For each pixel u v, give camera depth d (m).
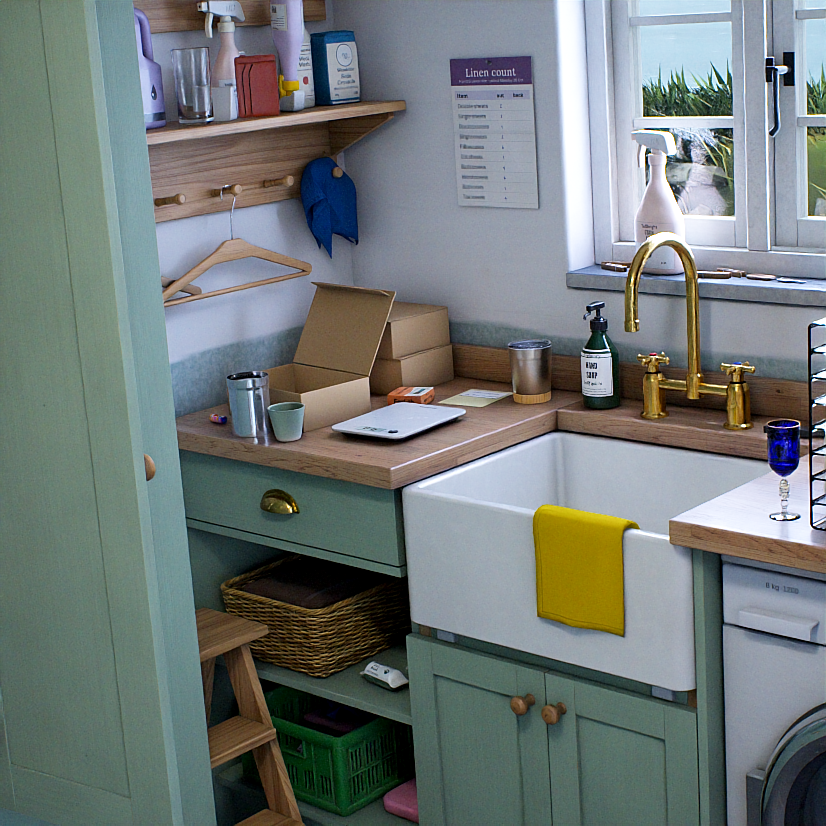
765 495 2.627
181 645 2.768
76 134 2.079
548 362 3.304
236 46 3.434
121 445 2.162
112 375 2.142
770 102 3.085
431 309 3.502
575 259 3.362
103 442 2.180
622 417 3.159
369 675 3.246
